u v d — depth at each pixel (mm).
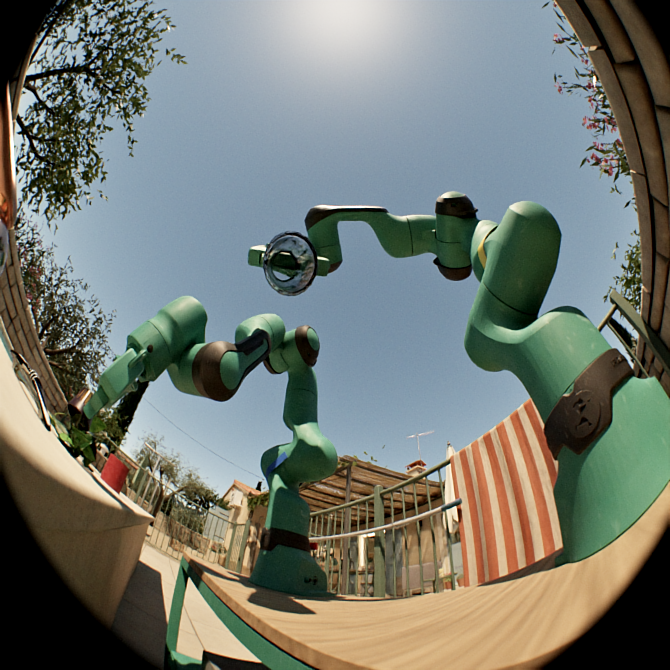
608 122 938
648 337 378
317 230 684
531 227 240
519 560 435
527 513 551
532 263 246
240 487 7104
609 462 69
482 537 645
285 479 525
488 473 851
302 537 390
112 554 123
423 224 651
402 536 5087
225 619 89
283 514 418
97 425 216
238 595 127
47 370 1135
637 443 51
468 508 821
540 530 451
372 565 5482
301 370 744
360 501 1419
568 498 98
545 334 191
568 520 85
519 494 643
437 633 52
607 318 645
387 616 120
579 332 157
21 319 617
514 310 277
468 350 359
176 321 367
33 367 827
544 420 170
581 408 118
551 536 395
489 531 627
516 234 259
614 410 87
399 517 5657
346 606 190
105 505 77
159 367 315
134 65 1952
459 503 846
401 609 148
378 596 755
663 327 281
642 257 344
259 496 5389
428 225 650
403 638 55
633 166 234
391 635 64
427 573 2346
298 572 308
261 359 519
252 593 165
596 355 129
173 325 360
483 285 326
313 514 1692
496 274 295
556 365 164
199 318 425
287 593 255
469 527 745
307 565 342
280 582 278
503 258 281
